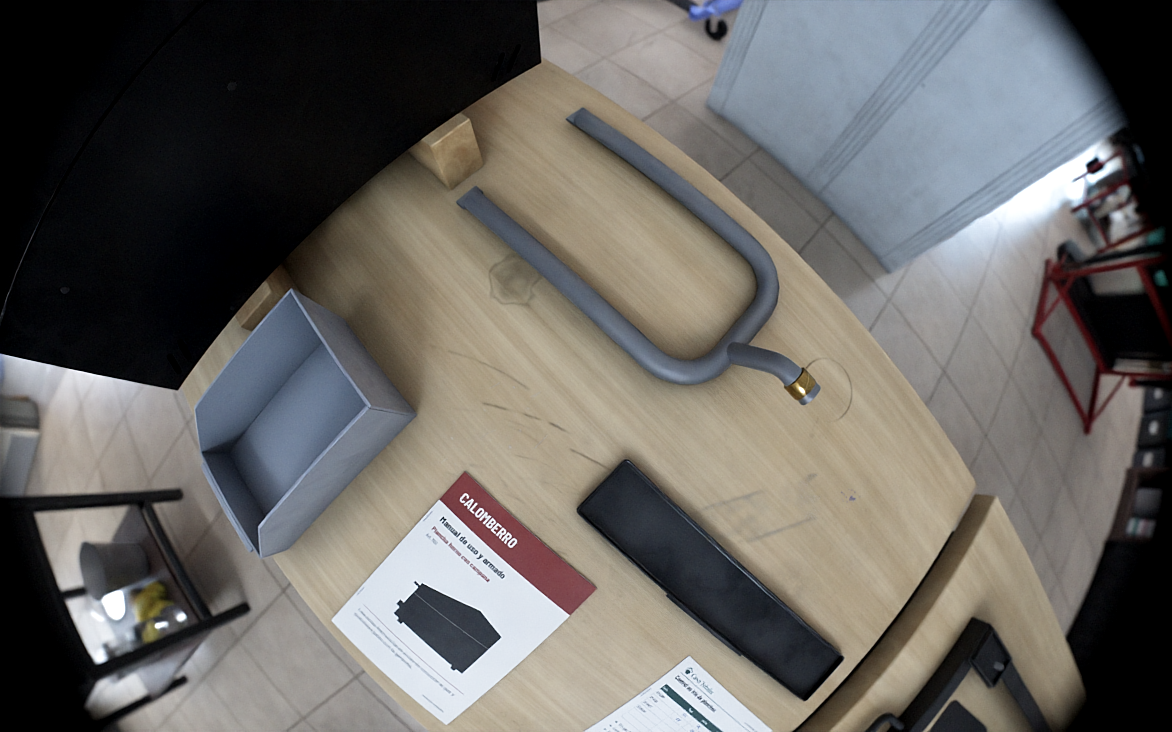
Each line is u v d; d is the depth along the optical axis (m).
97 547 0.656
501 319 0.344
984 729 0.239
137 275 0.166
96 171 0.105
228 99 0.147
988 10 0.409
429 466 0.321
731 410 0.333
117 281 0.154
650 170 0.356
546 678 0.289
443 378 0.334
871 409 0.335
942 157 0.804
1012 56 0.440
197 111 0.136
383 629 0.291
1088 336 1.213
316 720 0.961
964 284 1.311
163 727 0.859
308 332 0.309
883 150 0.963
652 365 0.320
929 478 0.323
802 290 0.355
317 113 0.205
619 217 0.363
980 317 1.285
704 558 0.309
